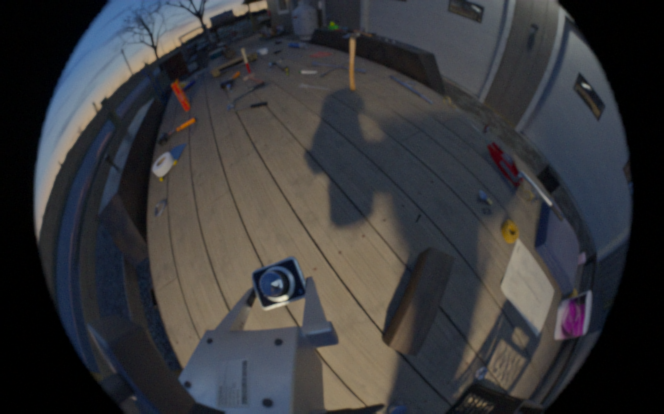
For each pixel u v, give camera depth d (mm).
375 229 606
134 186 653
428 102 1007
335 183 709
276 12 5034
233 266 544
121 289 844
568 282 271
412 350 328
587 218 821
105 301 687
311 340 129
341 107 964
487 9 934
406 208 631
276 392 60
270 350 94
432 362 355
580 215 956
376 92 1057
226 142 871
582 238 781
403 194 661
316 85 1134
